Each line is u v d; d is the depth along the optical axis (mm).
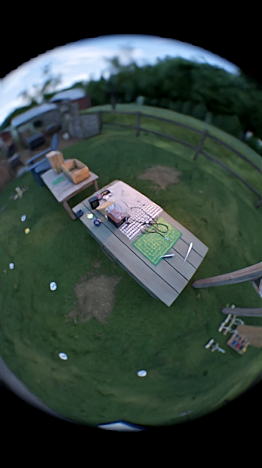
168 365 740
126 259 809
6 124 27323
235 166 2928
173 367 713
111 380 629
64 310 1078
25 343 722
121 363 783
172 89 10750
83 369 693
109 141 3112
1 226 1618
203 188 2048
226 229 1599
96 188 1553
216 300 1106
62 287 1210
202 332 924
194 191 1981
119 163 2363
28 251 1402
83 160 2500
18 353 566
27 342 742
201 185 2091
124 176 2121
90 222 948
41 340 821
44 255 1388
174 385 522
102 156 2557
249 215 1786
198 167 2462
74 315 1059
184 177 2179
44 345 782
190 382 503
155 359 805
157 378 636
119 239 891
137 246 851
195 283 1163
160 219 961
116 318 1074
